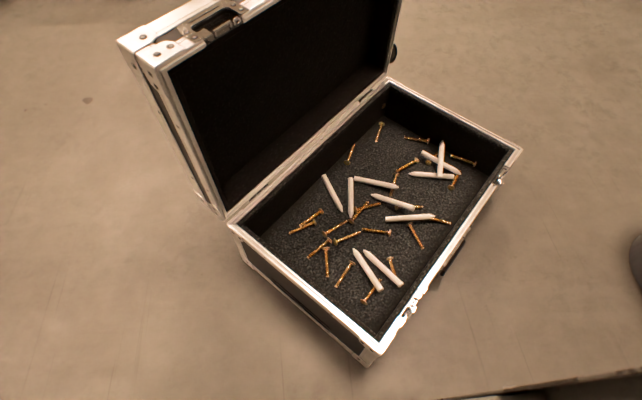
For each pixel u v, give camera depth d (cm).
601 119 111.4
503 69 123.0
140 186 96.5
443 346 76.4
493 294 82.4
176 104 44.3
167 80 41.3
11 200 93.8
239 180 72.4
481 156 87.4
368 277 76.0
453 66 123.5
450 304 81.1
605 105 114.6
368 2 76.6
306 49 68.6
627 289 83.4
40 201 93.8
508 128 109.0
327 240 79.1
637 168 101.7
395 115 97.5
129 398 70.7
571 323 79.2
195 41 41.8
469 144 87.4
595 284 83.9
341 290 74.4
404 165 90.4
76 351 75.1
